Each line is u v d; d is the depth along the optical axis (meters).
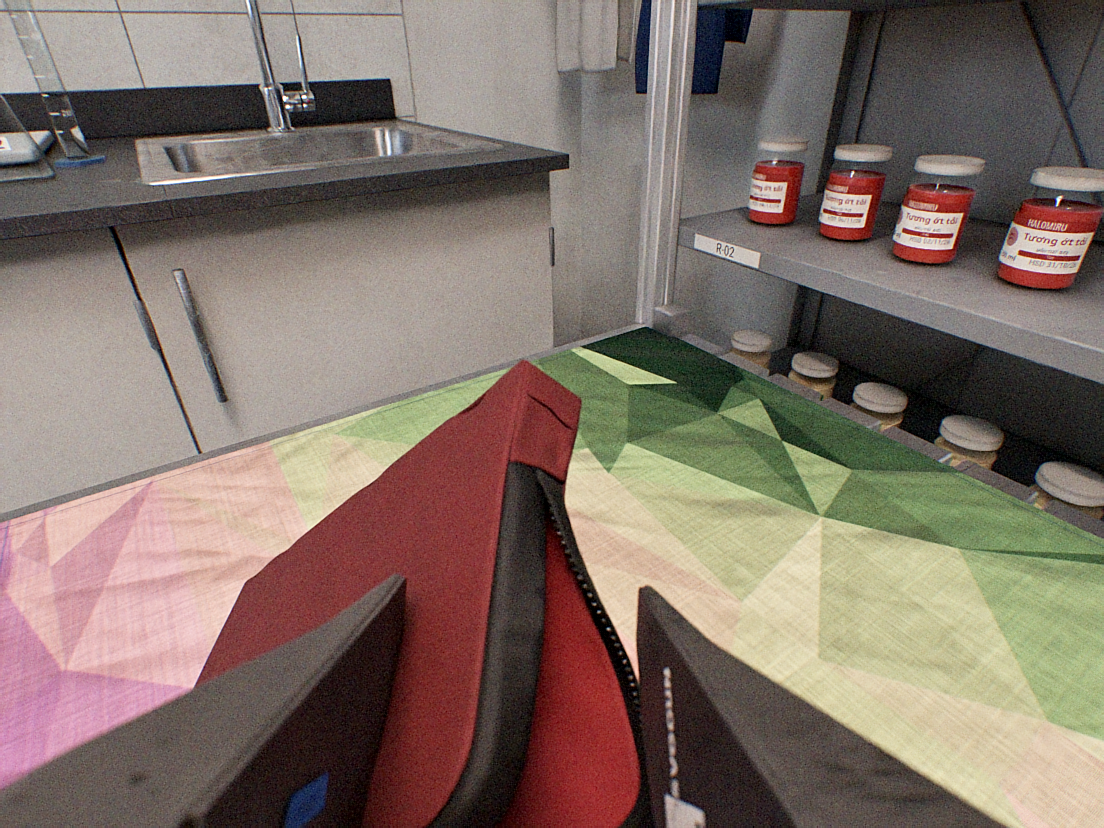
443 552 0.129
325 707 0.082
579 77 1.600
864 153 0.736
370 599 0.107
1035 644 0.316
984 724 0.280
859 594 0.347
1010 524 0.395
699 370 0.593
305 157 1.137
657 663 0.106
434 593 0.124
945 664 0.307
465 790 0.092
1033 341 0.548
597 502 0.422
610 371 0.595
